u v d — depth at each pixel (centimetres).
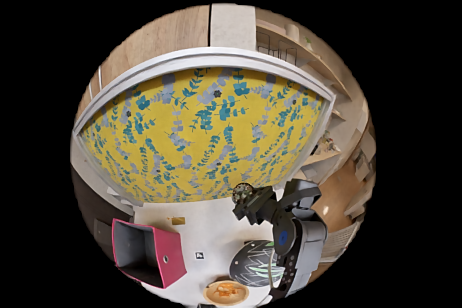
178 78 15.5
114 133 18.1
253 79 18.3
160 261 15.6
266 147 35.5
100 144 17.3
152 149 26.5
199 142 28.7
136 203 48.1
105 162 23.1
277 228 12.2
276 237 10.9
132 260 13.8
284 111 25.5
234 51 10.8
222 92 19.9
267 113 25.5
